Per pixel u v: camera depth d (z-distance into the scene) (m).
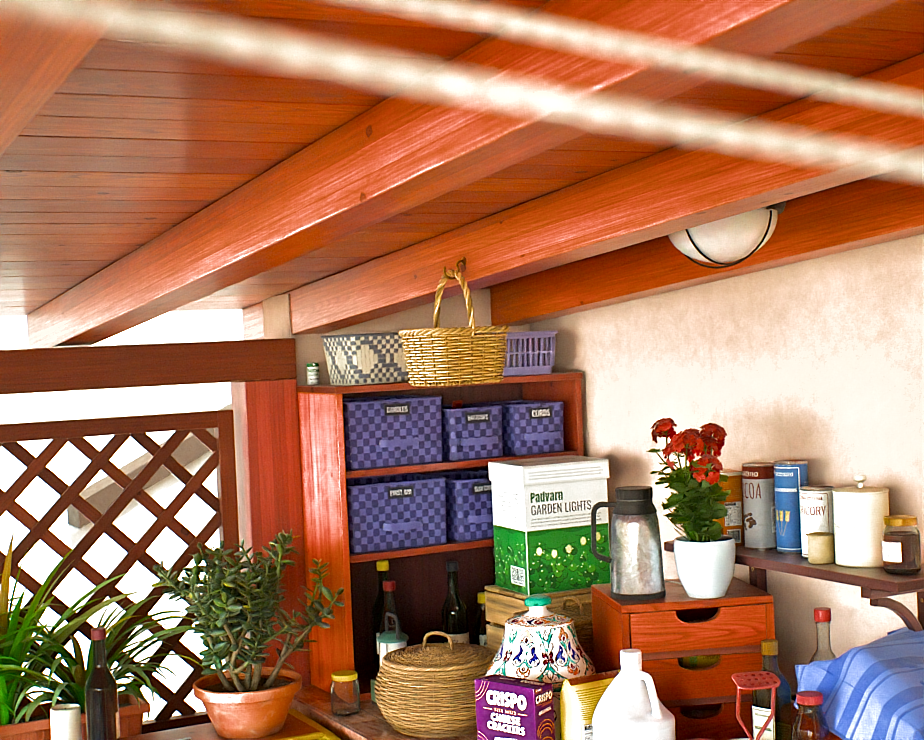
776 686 2.687
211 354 3.813
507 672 3.117
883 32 1.800
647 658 3.113
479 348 2.995
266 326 4.116
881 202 2.849
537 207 2.793
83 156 2.116
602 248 2.704
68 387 3.638
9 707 3.467
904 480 3.007
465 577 4.203
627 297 3.702
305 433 3.892
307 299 3.848
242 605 3.435
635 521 3.156
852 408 3.132
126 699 3.688
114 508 3.744
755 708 2.860
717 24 1.304
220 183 2.399
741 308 3.445
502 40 1.643
